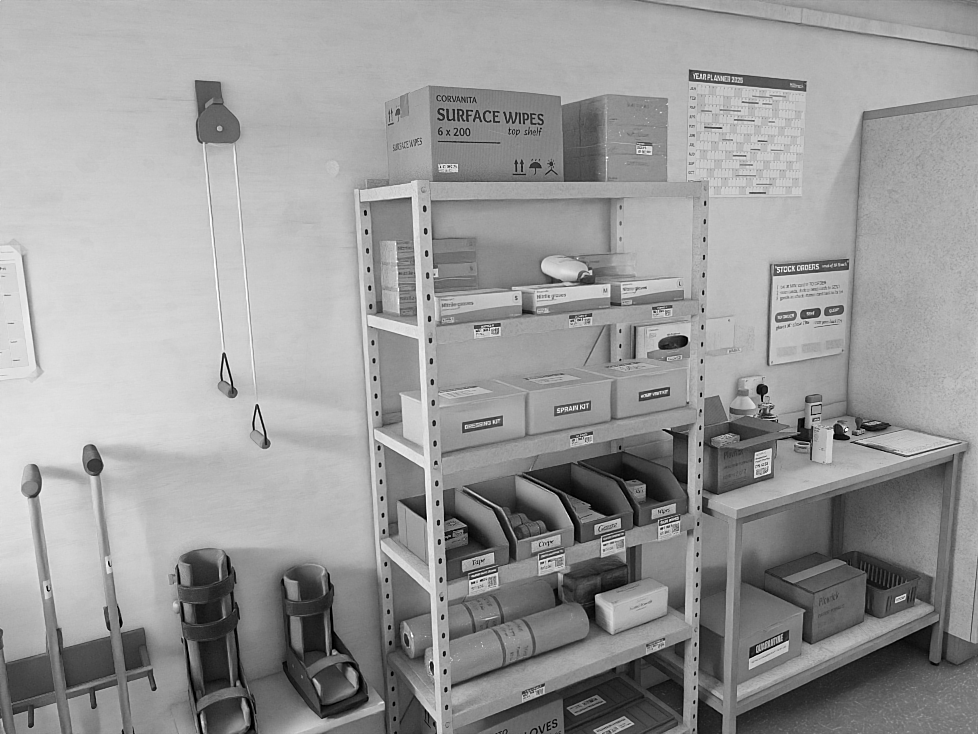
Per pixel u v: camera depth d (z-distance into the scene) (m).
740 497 2.369
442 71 2.170
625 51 2.470
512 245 2.366
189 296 1.923
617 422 2.158
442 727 1.991
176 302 1.910
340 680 2.055
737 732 2.669
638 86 2.515
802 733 2.654
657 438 2.786
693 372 2.273
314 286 2.077
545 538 2.096
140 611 1.975
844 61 2.987
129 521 1.930
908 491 3.106
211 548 2.004
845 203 3.112
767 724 2.706
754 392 2.957
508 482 2.371
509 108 1.893
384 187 1.907
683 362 2.795
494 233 2.329
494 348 2.388
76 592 1.893
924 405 3.007
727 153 2.751
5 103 1.678
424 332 1.800
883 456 2.722
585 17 2.377
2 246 1.709
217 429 2.005
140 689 2.004
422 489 2.334
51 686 1.879
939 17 3.238
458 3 2.164
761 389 2.940
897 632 2.855
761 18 2.730
